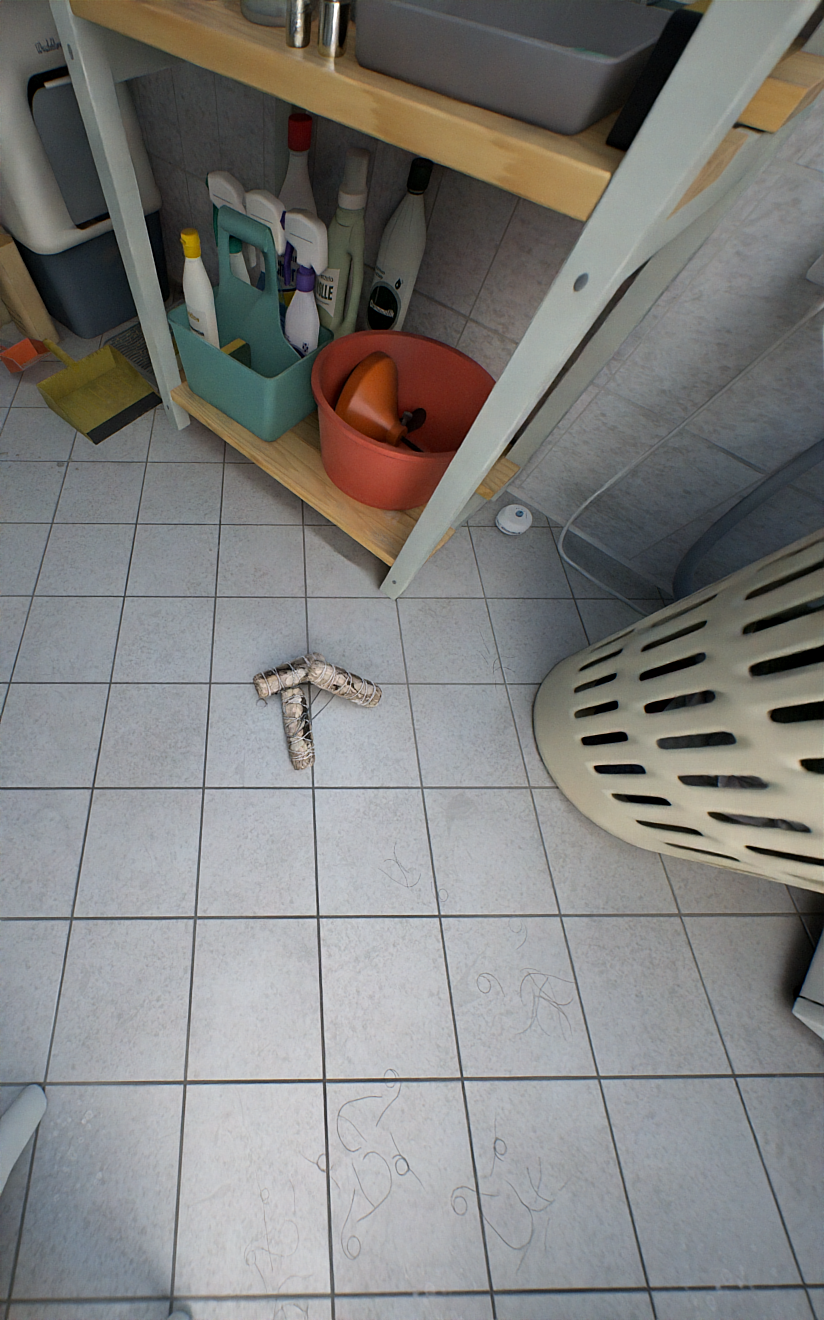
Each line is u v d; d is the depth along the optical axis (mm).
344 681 518
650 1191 388
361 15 243
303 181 547
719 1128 406
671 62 189
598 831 512
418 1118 406
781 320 400
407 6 228
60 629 612
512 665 600
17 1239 372
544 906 480
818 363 401
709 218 362
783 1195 389
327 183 606
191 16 298
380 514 598
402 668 595
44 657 594
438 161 250
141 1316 354
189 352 614
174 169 779
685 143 184
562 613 635
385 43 244
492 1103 411
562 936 468
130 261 529
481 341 603
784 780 279
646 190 200
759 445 469
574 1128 405
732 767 310
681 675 347
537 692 579
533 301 527
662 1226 380
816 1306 362
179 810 515
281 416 615
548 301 256
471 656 604
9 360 791
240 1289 361
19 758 538
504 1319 356
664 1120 408
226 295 572
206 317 573
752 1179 393
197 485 727
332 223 553
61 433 774
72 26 361
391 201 564
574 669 510
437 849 502
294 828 509
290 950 459
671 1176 393
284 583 650
